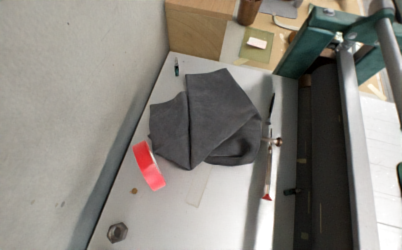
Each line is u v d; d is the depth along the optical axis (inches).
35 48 7.57
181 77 14.97
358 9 30.76
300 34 12.04
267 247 10.23
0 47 6.32
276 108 14.03
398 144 13.08
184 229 10.51
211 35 21.20
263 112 13.85
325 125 10.86
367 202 8.03
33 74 7.78
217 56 23.88
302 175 12.23
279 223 10.76
